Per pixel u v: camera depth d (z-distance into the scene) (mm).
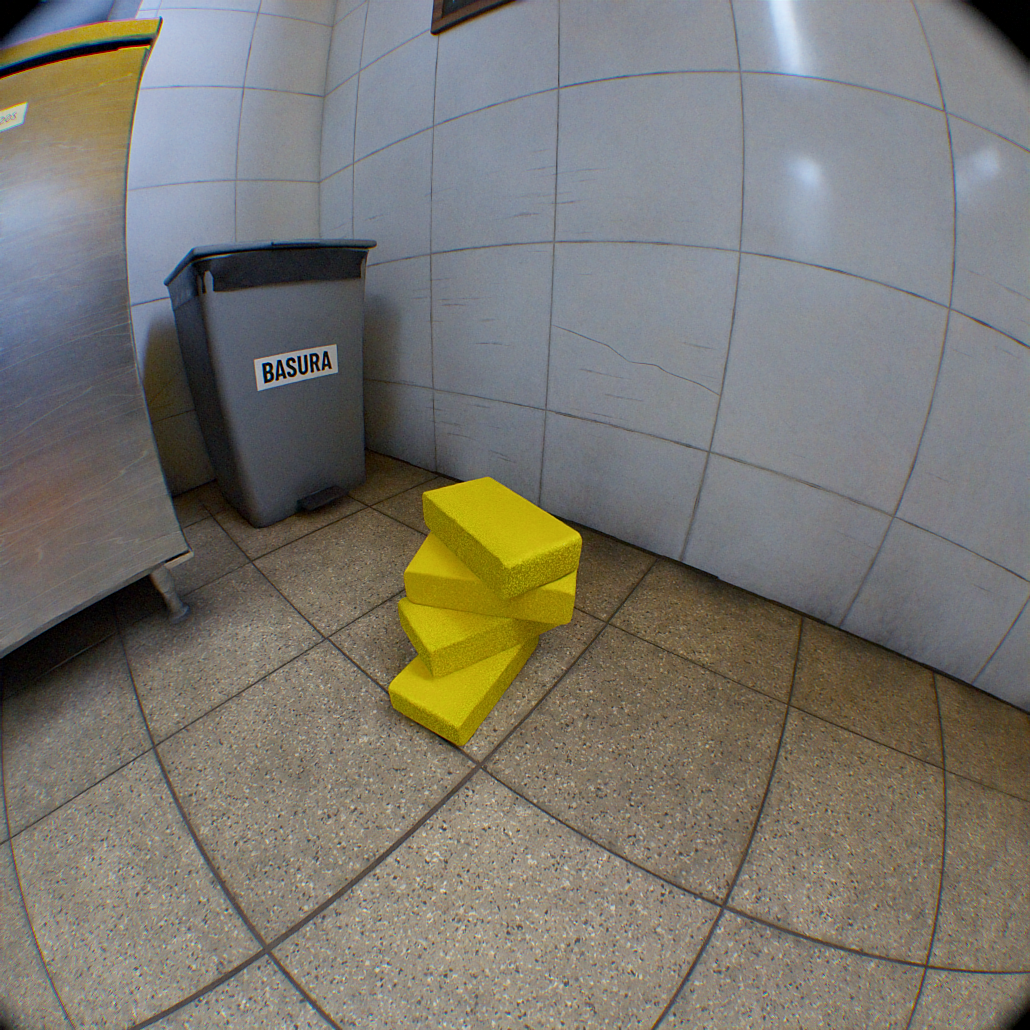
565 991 203
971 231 208
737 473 613
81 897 161
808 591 598
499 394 856
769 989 166
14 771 235
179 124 492
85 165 157
